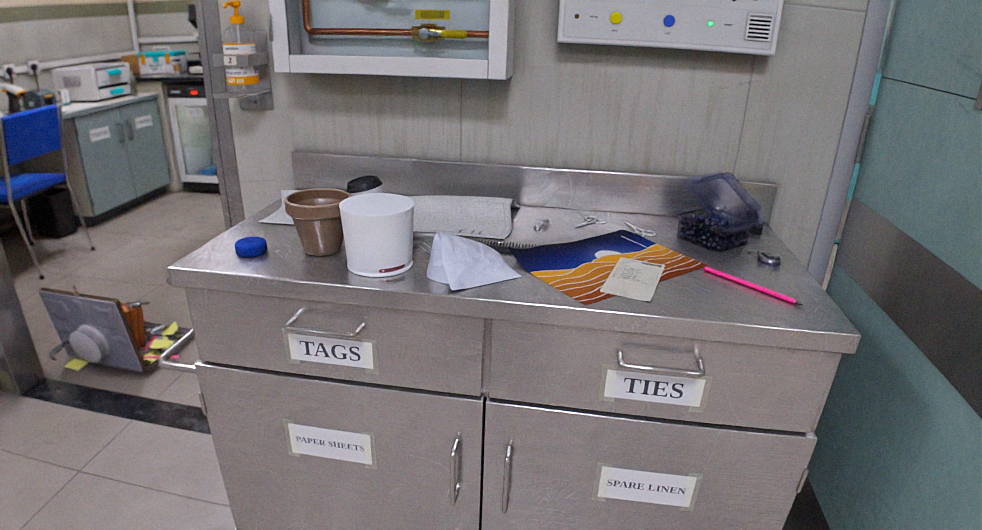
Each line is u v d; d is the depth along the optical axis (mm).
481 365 920
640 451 933
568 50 1153
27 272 2857
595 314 834
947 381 793
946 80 839
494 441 974
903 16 971
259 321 958
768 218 1205
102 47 4020
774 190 1179
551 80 1182
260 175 1383
